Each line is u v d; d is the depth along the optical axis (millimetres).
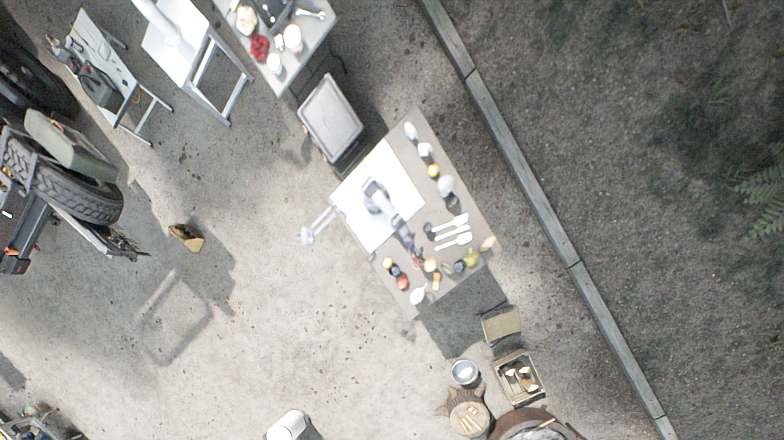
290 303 3883
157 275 4120
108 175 2876
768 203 2433
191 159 3531
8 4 3361
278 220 3569
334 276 3660
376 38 2845
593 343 3351
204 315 4184
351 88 3010
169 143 3519
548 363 3514
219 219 3701
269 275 3814
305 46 2405
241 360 4310
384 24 2801
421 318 3625
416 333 3696
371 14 2795
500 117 2783
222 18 3025
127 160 3680
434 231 2497
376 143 3123
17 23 3408
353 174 2463
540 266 3204
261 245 3707
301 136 3234
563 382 3552
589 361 3421
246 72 3021
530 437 3622
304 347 4051
